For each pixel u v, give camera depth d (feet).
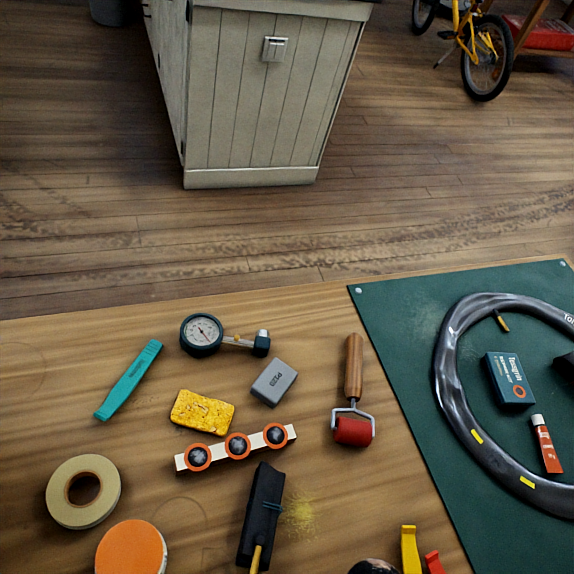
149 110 7.719
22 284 5.319
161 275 5.814
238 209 6.811
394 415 2.112
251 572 1.517
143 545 1.453
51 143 6.763
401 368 2.256
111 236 6.002
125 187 6.569
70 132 6.988
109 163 6.781
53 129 6.946
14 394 1.805
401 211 7.603
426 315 2.494
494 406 2.244
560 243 8.040
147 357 1.967
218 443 1.865
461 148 9.179
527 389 2.262
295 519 1.760
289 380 2.033
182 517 1.681
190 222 6.446
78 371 1.913
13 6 8.670
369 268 6.678
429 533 1.838
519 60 12.505
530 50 11.303
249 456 1.861
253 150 6.636
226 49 5.347
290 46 5.546
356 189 7.687
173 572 1.577
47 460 1.694
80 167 6.607
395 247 7.060
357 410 2.020
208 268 6.041
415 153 8.712
